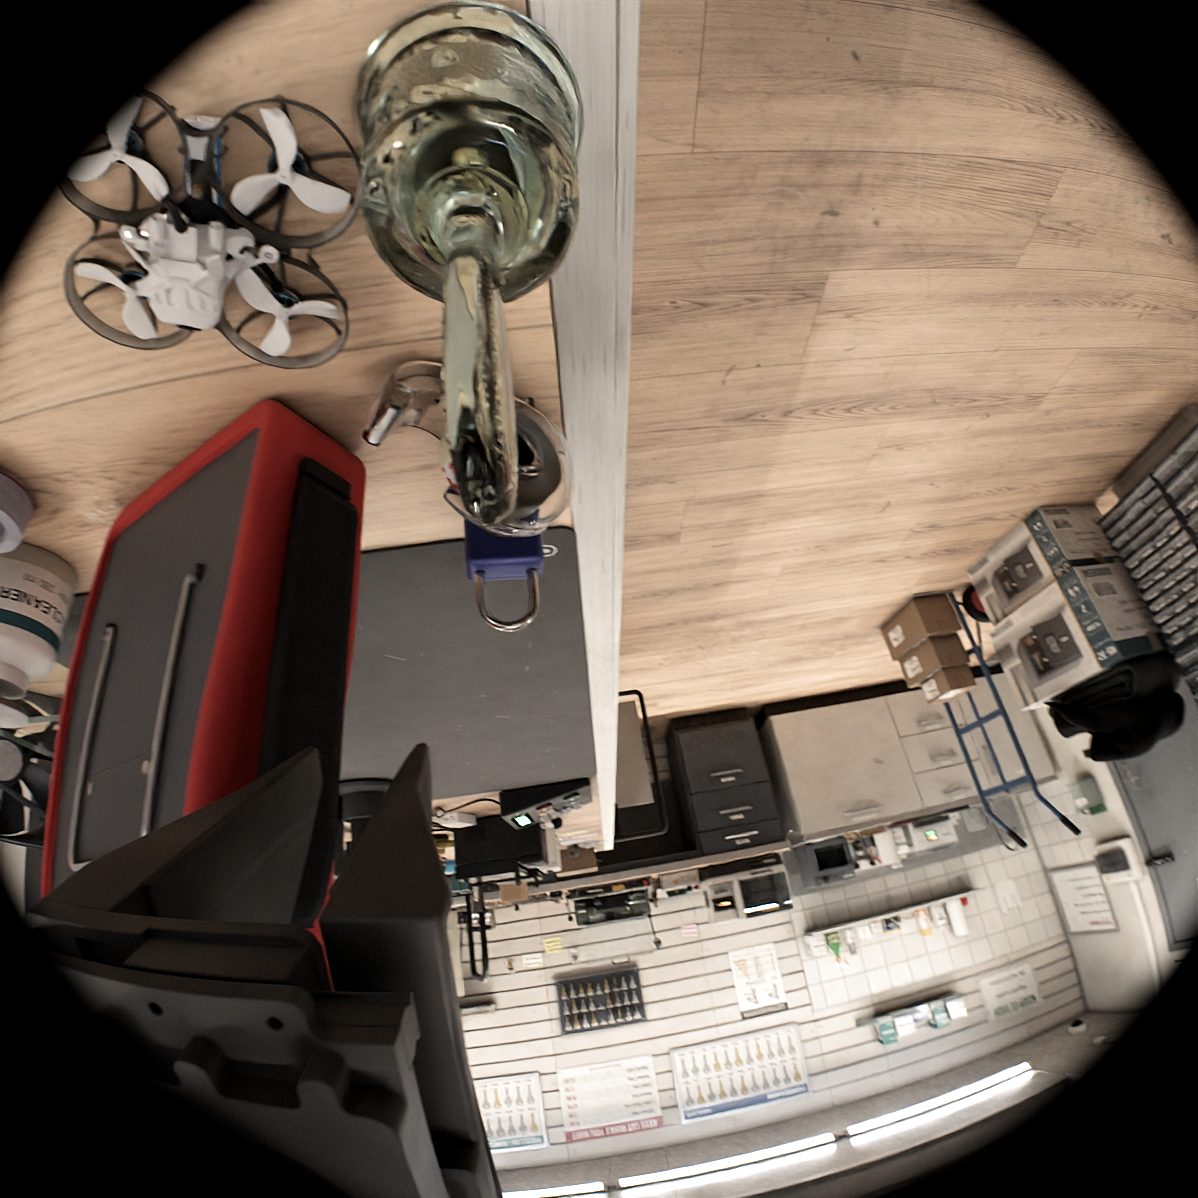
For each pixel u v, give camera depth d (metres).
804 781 3.588
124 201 0.178
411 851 0.110
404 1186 0.071
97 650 0.261
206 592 0.226
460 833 1.271
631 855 3.840
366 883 0.100
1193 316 1.374
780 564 2.244
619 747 2.634
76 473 0.280
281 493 0.240
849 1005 3.418
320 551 0.235
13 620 0.292
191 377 0.249
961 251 1.163
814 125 0.914
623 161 0.205
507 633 0.517
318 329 0.243
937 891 3.744
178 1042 0.073
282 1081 0.074
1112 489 2.129
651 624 2.529
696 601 2.405
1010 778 3.575
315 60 0.158
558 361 0.281
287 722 0.195
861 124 0.918
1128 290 1.288
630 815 3.966
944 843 3.582
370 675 0.548
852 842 3.787
